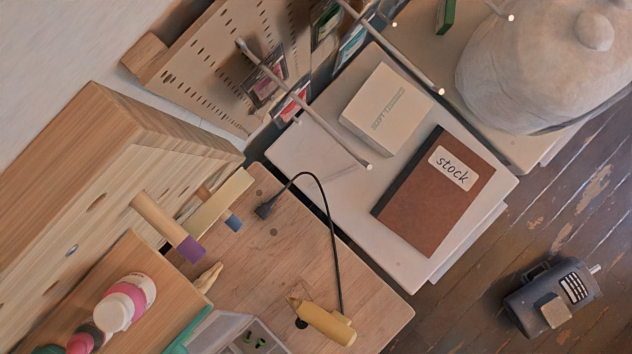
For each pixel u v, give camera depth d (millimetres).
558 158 2082
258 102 634
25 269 413
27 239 370
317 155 1258
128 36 369
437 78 1260
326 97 1260
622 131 2084
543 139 1258
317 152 1258
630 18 904
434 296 2074
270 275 1228
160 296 618
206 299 624
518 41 923
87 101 371
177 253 1229
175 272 619
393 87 1132
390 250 1254
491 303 2074
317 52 875
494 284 2075
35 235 370
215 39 428
